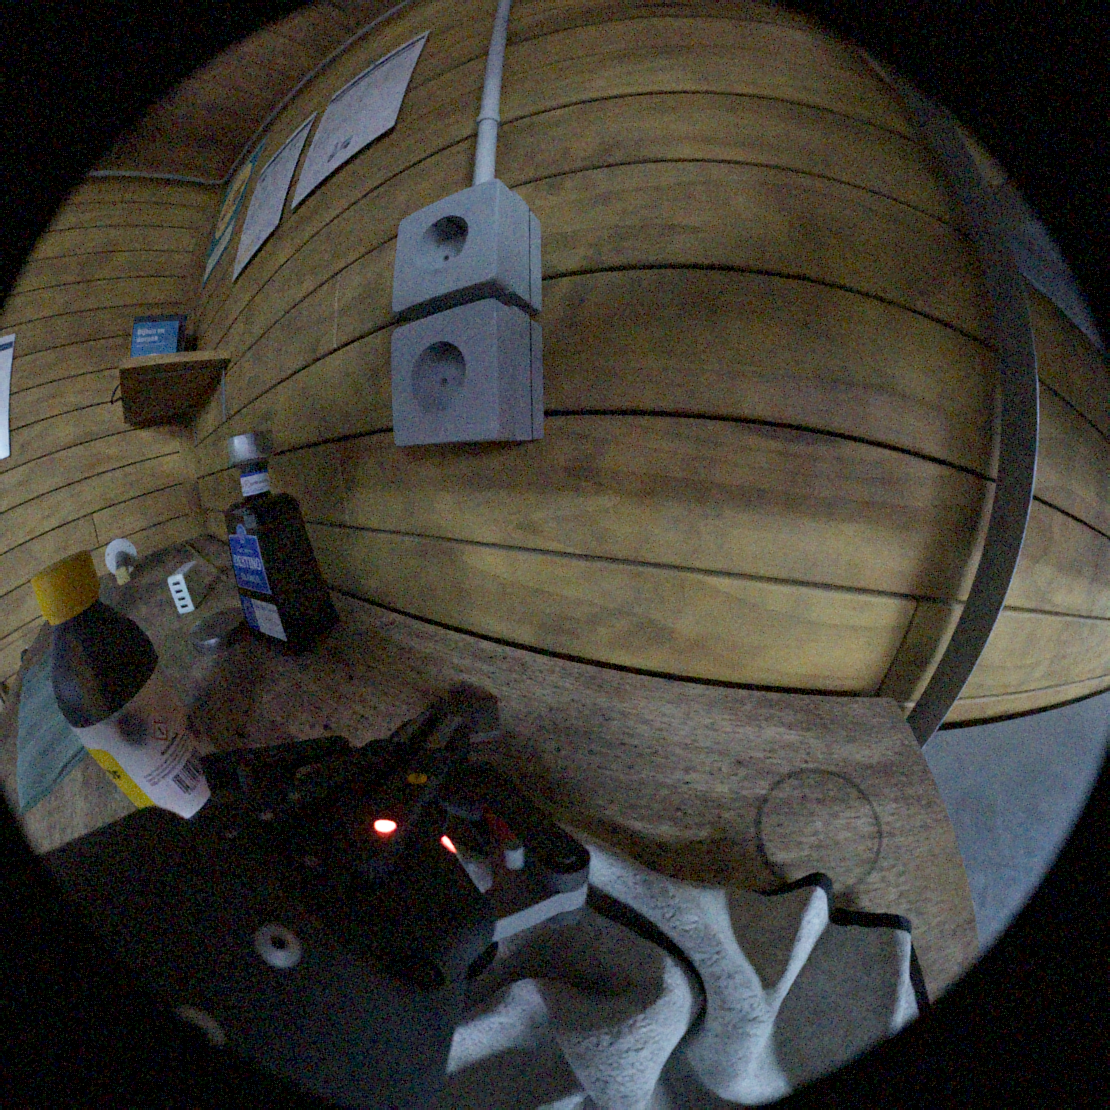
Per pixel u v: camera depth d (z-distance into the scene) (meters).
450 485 0.242
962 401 0.078
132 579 0.312
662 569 0.204
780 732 0.141
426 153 0.140
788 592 0.172
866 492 0.133
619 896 0.062
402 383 0.161
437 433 0.163
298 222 0.210
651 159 0.105
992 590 0.071
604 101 0.085
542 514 0.221
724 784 0.119
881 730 0.114
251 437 0.170
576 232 0.145
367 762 0.086
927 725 0.104
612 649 0.234
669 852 0.092
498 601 0.259
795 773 0.112
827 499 0.146
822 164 0.057
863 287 0.090
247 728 0.132
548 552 0.236
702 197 0.107
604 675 0.208
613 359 0.170
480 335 0.136
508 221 0.117
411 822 0.059
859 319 0.100
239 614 0.230
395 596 0.311
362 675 0.200
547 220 0.147
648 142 0.098
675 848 0.093
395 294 0.144
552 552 0.236
